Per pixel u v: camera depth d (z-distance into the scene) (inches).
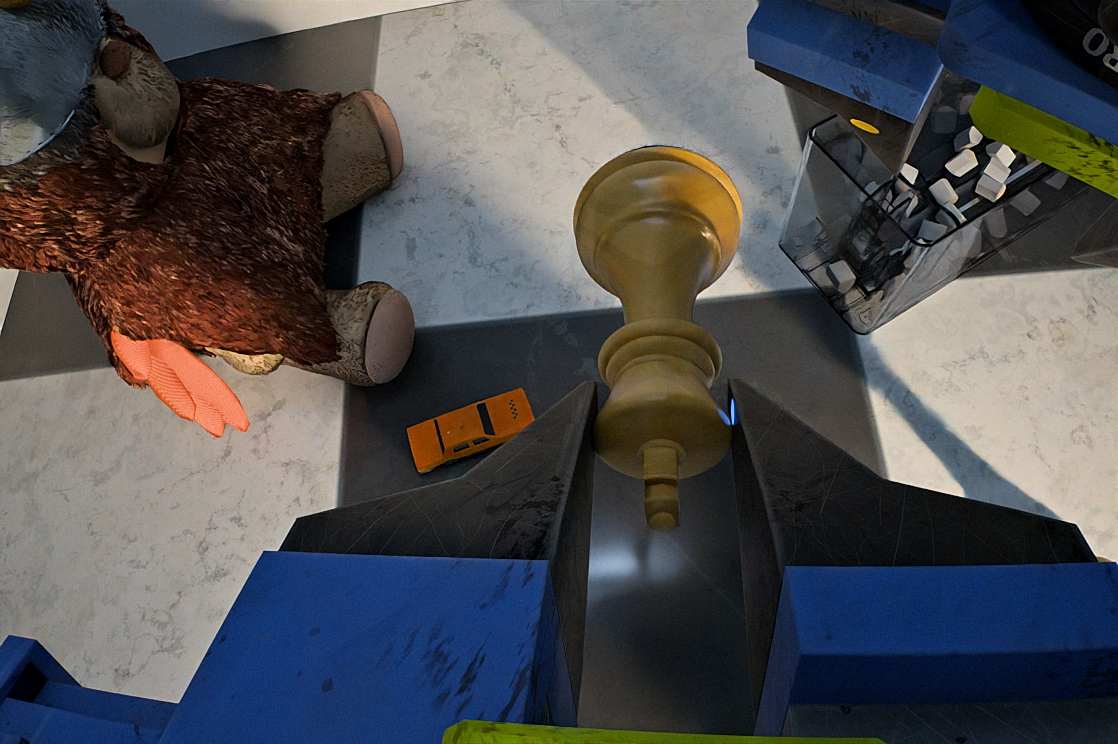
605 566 13.80
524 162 17.98
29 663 3.34
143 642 14.41
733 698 12.57
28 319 18.42
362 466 15.32
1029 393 13.92
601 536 14.04
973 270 15.16
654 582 13.56
